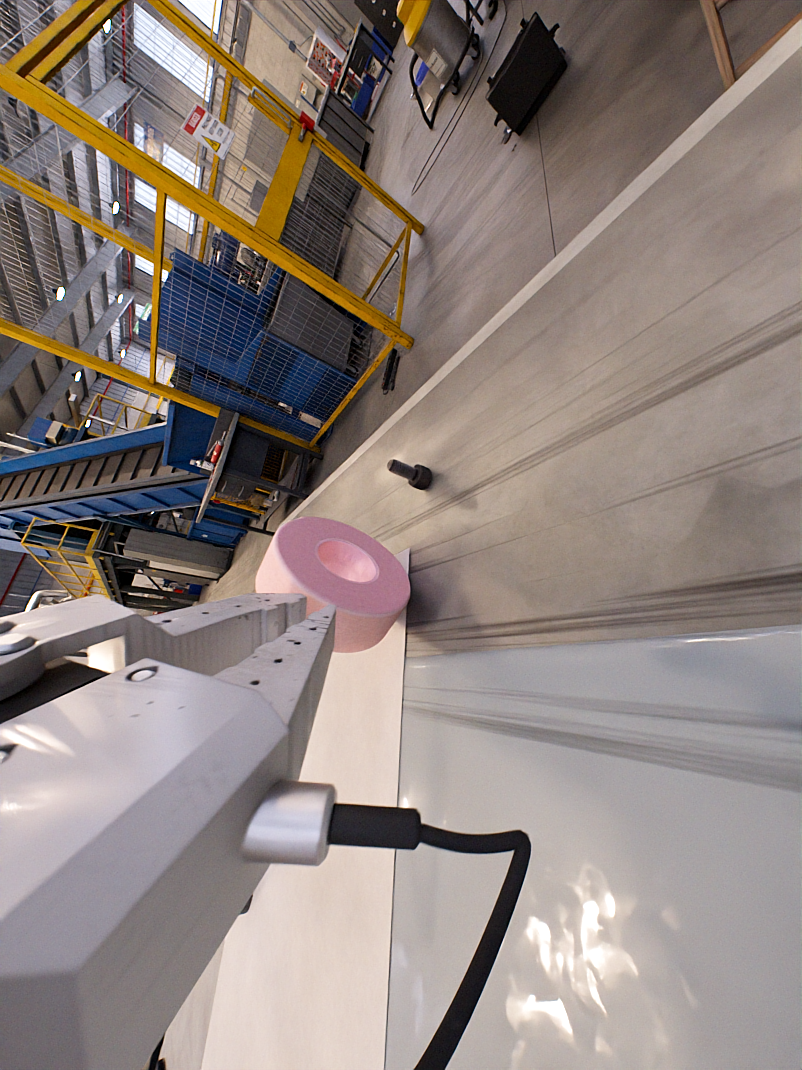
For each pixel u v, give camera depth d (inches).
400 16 122.54
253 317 147.64
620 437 4.45
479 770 4.80
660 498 3.88
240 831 2.15
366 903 5.84
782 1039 2.34
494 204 87.20
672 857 3.02
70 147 458.30
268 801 2.31
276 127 105.62
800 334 3.27
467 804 4.81
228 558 297.26
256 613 4.50
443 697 5.72
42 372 661.84
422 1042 4.41
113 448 250.00
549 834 3.86
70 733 2.05
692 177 4.61
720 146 4.41
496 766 4.61
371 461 10.90
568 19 82.14
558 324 5.89
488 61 118.37
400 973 4.95
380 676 7.30
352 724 7.67
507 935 3.93
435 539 7.08
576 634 4.23
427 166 143.22
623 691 3.66
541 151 76.20
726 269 3.96
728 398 3.61
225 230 80.19
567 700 4.10
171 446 164.71
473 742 5.00
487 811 4.54
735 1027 2.51
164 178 72.70
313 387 136.89
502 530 5.66
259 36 487.82
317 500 14.48
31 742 1.97
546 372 5.82
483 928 4.17
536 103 81.25
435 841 2.35
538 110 82.05
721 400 3.65
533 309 6.53
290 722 2.67
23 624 2.84
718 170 4.35
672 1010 2.78
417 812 2.45
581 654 4.11
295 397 142.45
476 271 85.42
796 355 3.26
